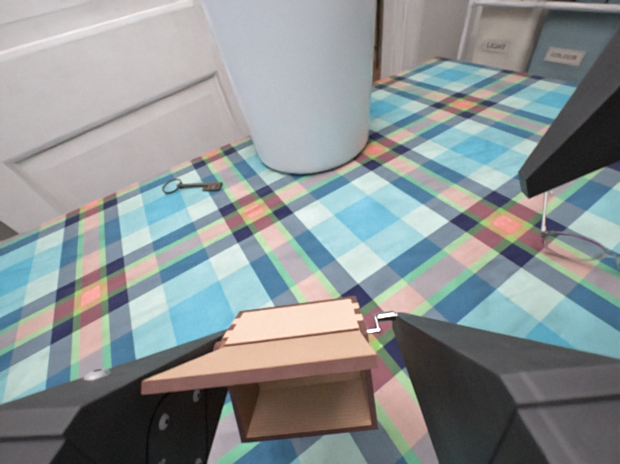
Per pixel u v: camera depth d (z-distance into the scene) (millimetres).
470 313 294
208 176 568
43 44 619
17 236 523
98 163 803
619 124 76
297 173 514
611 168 412
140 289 386
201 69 893
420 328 92
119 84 753
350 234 399
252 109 438
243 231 437
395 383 259
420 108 637
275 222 440
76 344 340
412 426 235
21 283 431
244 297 351
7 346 352
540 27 1077
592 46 935
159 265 413
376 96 720
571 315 277
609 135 78
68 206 801
